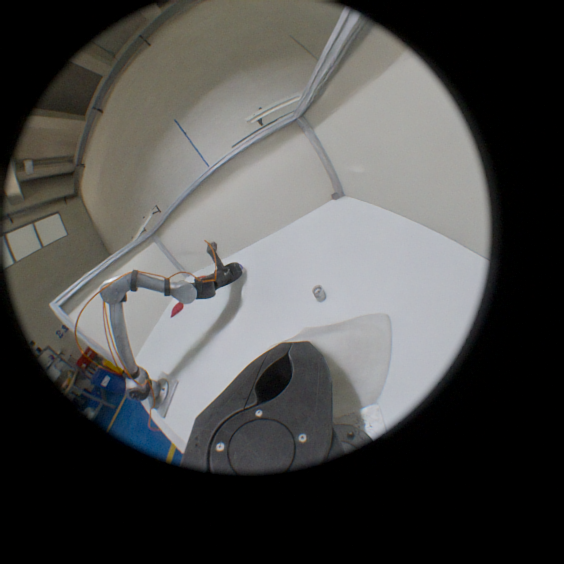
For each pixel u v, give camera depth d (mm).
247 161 666
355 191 480
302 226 662
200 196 790
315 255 425
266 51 682
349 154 368
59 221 1420
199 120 1362
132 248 747
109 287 171
